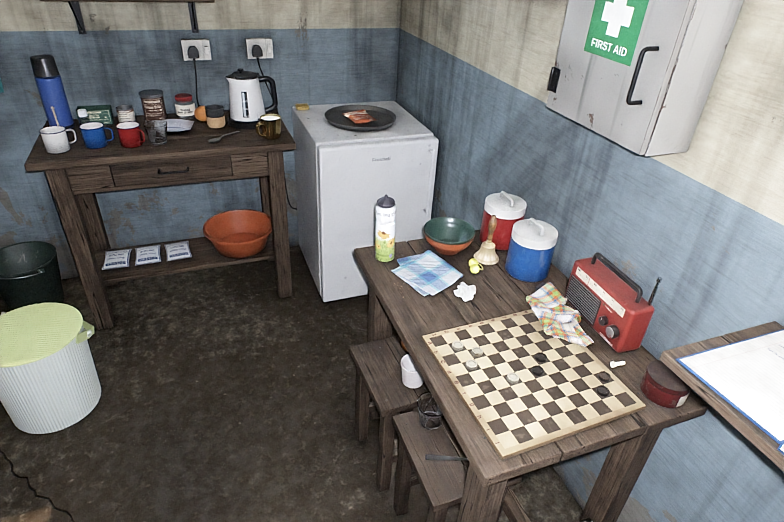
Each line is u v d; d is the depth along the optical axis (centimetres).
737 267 112.5
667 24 103.5
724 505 124.6
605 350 137.4
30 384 178.5
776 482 111.4
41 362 176.4
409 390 161.7
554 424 114.4
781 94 98.9
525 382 124.4
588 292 142.9
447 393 121.9
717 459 124.5
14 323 188.4
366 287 264.2
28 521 165.4
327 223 236.2
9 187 240.0
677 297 128.3
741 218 110.0
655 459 143.4
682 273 125.9
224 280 277.9
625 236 141.6
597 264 145.5
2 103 222.2
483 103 199.7
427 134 237.7
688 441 131.8
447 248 166.8
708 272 119.2
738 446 118.6
